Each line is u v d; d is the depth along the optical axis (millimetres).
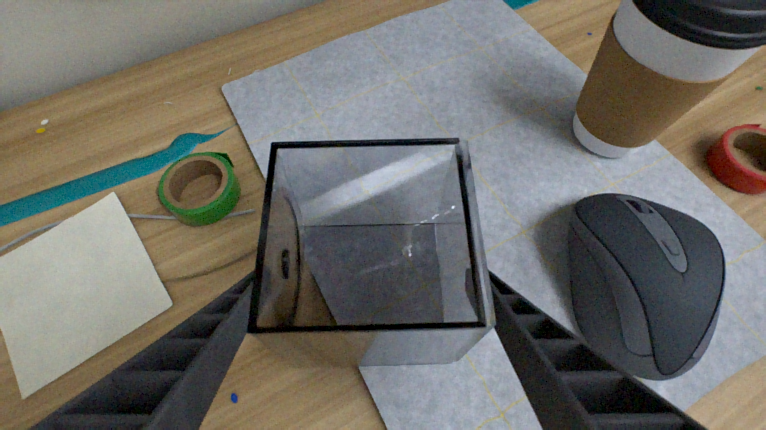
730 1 162
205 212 223
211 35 325
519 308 131
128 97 285
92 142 266
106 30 285
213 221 233
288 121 269
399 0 334
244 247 230
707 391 190
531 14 325
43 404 192
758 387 194
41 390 195
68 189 248
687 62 176
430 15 319
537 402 98
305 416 189
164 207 243
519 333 111
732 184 244
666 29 170
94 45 288
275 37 313
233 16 322
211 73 295
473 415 186
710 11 159
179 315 212
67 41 278
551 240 227
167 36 309
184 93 286
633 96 203
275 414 190
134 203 244
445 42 304
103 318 210
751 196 245
